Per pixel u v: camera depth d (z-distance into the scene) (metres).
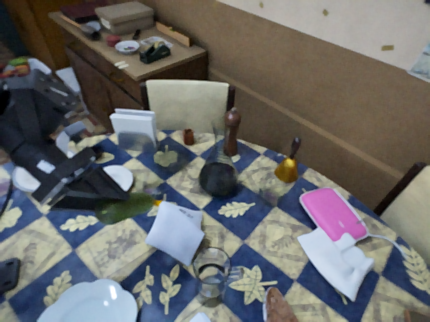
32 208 0.765
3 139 0.371
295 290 0.639
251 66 1.246
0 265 0.643
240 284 0.644
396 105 0.876
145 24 1.547
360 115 0.979
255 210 0.790
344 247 0.691
